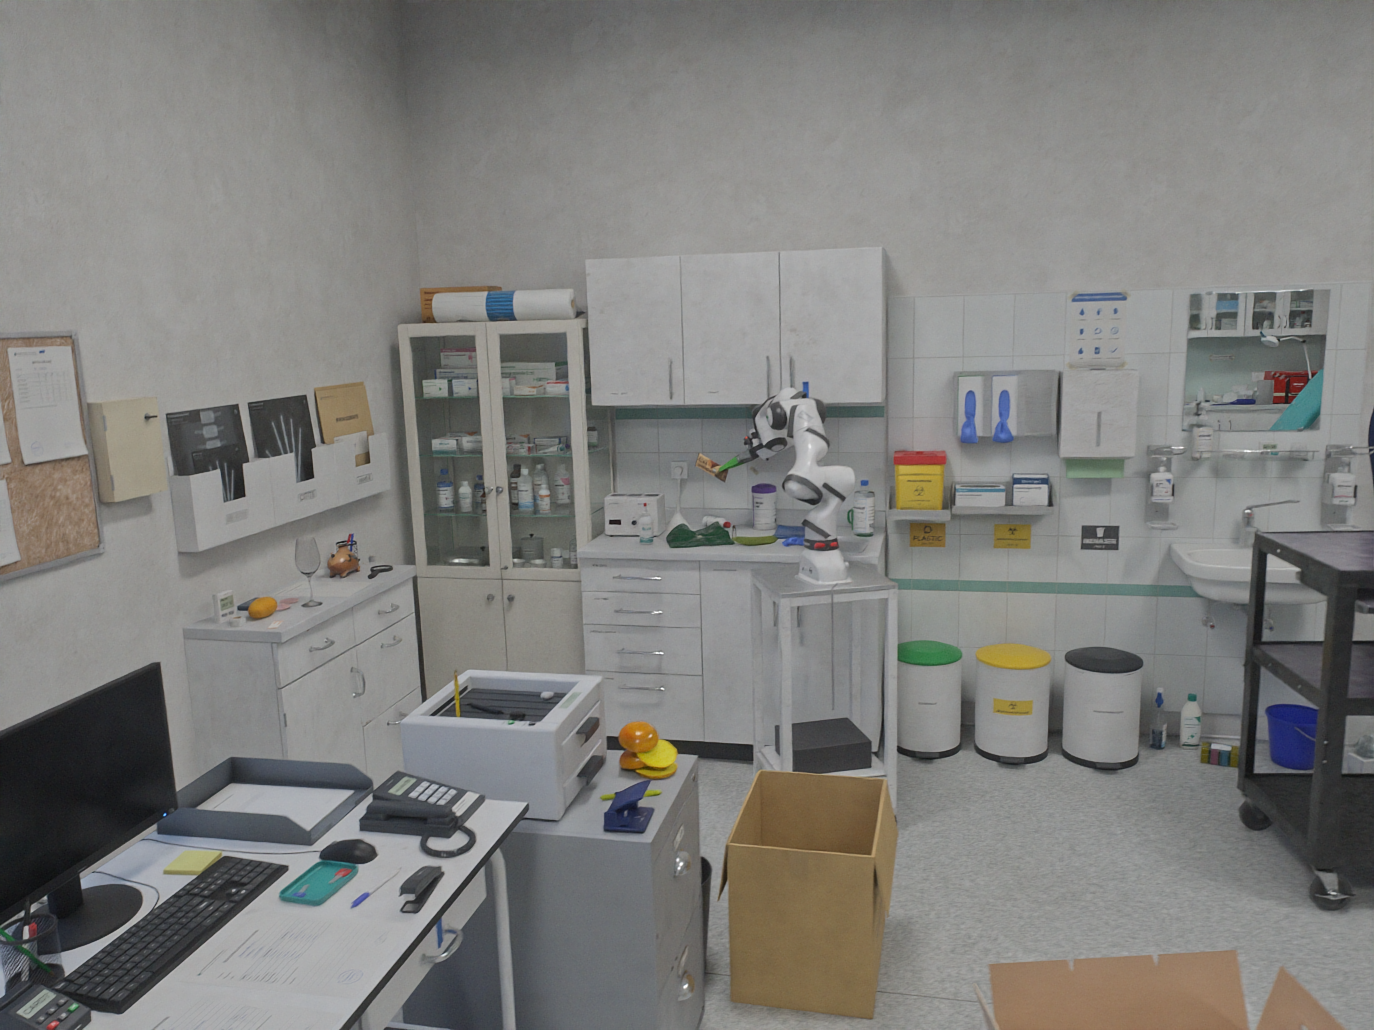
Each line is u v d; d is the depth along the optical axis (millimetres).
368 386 4519
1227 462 4345
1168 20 4110
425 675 4845
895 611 3699
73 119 2965
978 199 4374
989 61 4272
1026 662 4322
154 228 3276
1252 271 4206
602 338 4481
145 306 3243
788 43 4422
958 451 4567
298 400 4020
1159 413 4367
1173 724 4589
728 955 3134
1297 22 4020
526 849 2379
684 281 4363
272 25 3841
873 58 4362
